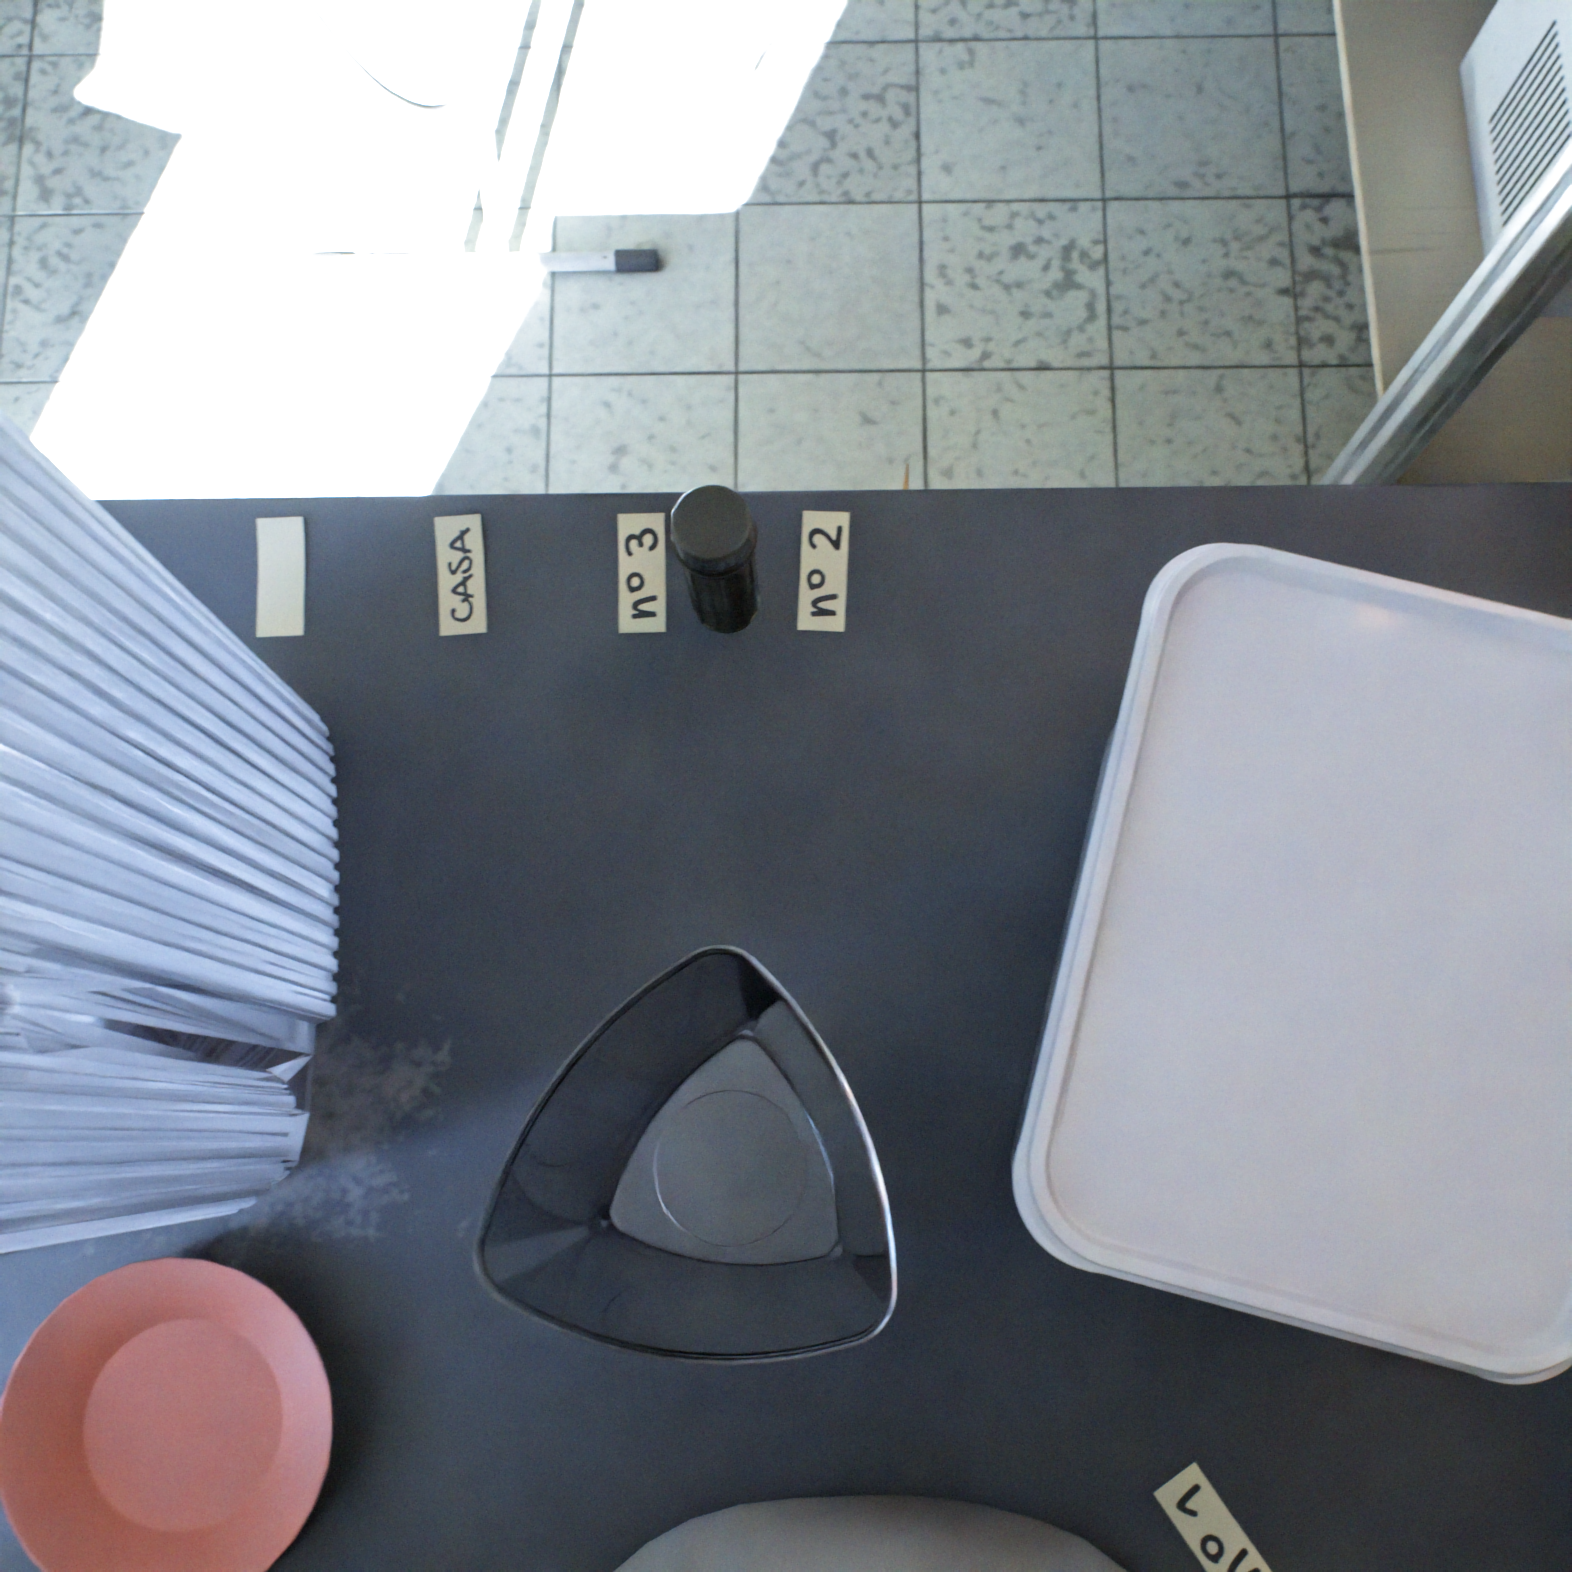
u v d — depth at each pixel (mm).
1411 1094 443
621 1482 561
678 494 636
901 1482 559
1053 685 617
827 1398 565
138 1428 564
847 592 626
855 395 1595
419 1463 564
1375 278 1356
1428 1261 434
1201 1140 442
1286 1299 426
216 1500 559
